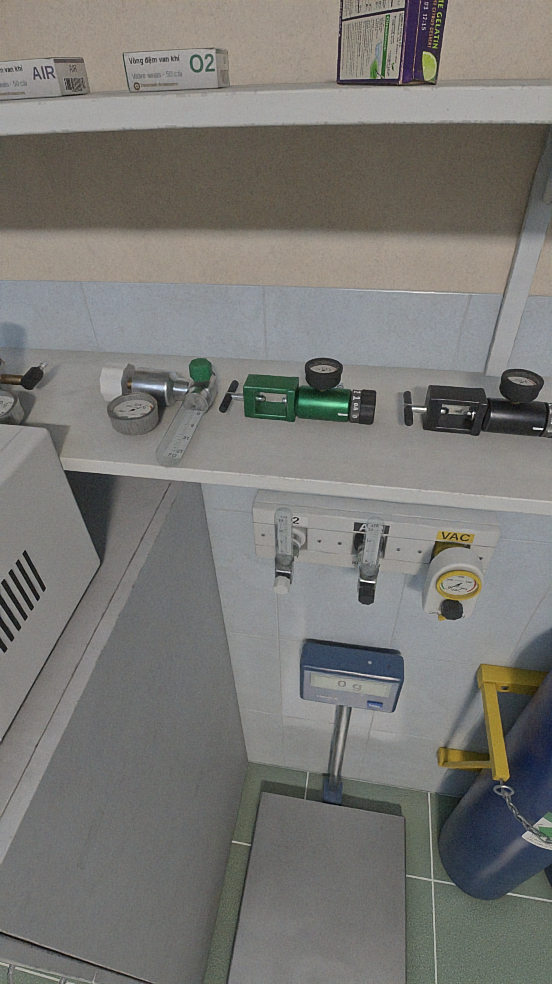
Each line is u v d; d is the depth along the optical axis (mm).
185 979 1058
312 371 506
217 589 1033
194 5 448
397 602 972
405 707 1243
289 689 1287
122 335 691
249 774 1644
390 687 1017
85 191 574
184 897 989
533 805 919
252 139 512
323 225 555
